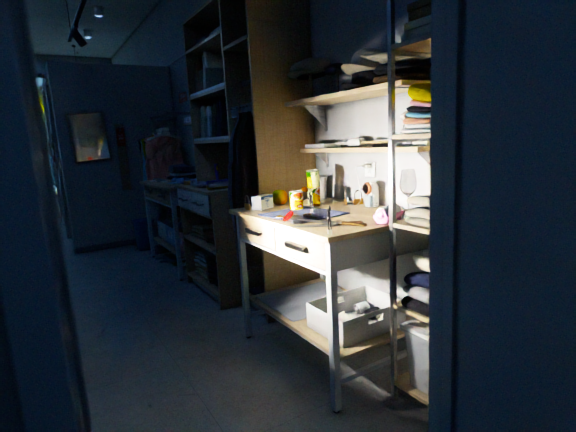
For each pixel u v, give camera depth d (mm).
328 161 2768
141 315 3099
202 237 3460
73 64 4808
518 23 809
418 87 1654
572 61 737
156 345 2621
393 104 1718
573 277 783
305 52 2738
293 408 1937
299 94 2755
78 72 4844
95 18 5876
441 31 1012
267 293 2678
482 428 1013
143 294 3538
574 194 762
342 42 2490
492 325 949
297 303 2459
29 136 515
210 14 3216
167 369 2333
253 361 2368
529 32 793
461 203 1031
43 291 544
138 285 3775
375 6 2229
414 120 1649
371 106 2357
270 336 2658
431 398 1208
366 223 1919
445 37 1005
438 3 1009
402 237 1960
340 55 2521
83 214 5059
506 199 878
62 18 5804
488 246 931
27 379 547
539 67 786
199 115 3621
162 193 3939
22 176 516
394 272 1846
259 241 2301
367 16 2288
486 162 907
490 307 947
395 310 1880
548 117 784
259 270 3239
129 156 5245
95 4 5310
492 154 892
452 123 1008
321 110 2703
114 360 2464
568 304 798
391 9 1649
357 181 2548
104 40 7090
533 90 801
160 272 4127
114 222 5252
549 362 846
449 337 1106
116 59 8072
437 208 1095
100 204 5142
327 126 2726
